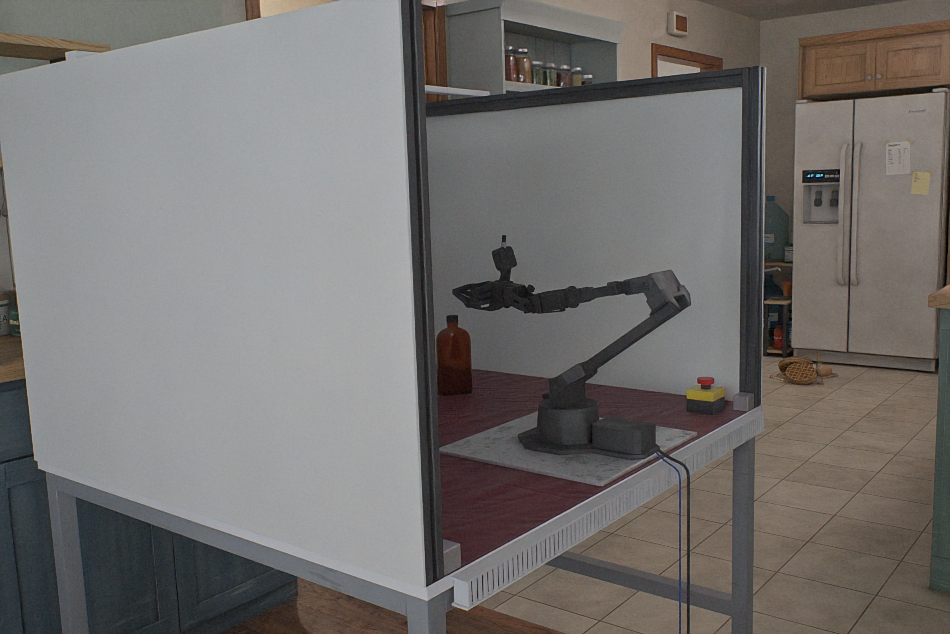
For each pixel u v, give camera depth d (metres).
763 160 2.132
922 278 5.705
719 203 2.218
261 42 1.320
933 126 5.552
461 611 2.756
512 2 3.886
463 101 2.611
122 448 1.716
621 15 5.253
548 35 4.524
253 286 1.407
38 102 1.737
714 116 2.196
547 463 1.782
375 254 1.234
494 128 2.605
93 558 2.245
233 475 1.506
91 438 1.785
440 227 2.780
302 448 1.386
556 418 1.873
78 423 1.809
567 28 4.265
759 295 2.171
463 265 2.744
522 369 2.659
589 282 2.477
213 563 2.531
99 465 1.779
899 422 4.680
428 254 1.226
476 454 1.858
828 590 2.815
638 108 2.318
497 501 1.602
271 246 1.367
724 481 3.859
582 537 1.534
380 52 1.179
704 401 2.145
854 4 6.352
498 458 1.825
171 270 1.538
